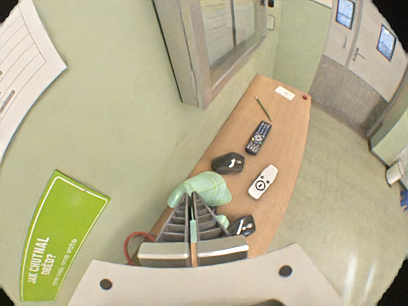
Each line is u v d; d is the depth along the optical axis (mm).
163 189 418
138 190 316
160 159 342
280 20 873
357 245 663
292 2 615
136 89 200
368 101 897
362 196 894
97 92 148
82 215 188
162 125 295
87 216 199
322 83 1351
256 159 521
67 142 138
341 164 1149
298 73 1265
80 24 78
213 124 530
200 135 475
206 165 539
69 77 106
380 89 610
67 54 89
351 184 1010
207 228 95
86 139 163
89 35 96
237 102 672
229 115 639
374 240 554
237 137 577
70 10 55
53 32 58
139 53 169
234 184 490
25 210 91
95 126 168
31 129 87
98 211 220
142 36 155
